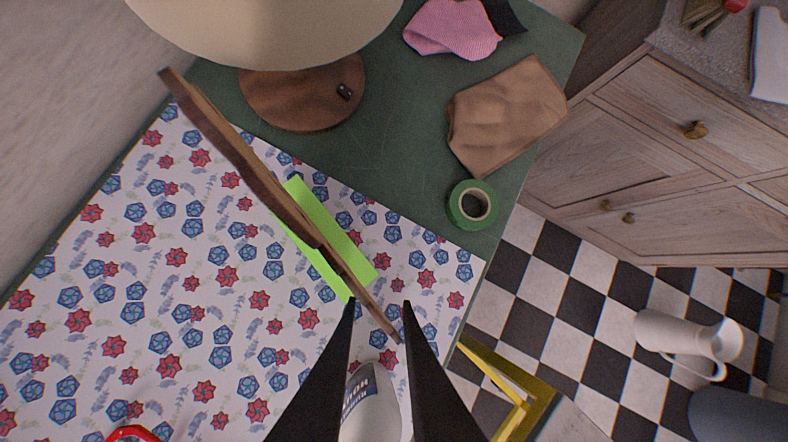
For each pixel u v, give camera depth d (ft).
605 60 1.932
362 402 0.685
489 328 3.863
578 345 3.994
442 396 0.353
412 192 1.123
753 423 3.373
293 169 1.065
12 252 0.856
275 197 0.266
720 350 3.493
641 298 4.262
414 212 1.110
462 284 1.077
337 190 1.074
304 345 0.963
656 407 3.991
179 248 0.963
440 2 1.244
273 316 0.966
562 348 3.955
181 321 0.925
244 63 0.578
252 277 0.979
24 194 0.811
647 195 2.667
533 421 1.284
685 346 3.599
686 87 1.698
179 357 0.906
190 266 0.958
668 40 1.504
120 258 0.933
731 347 3.424
